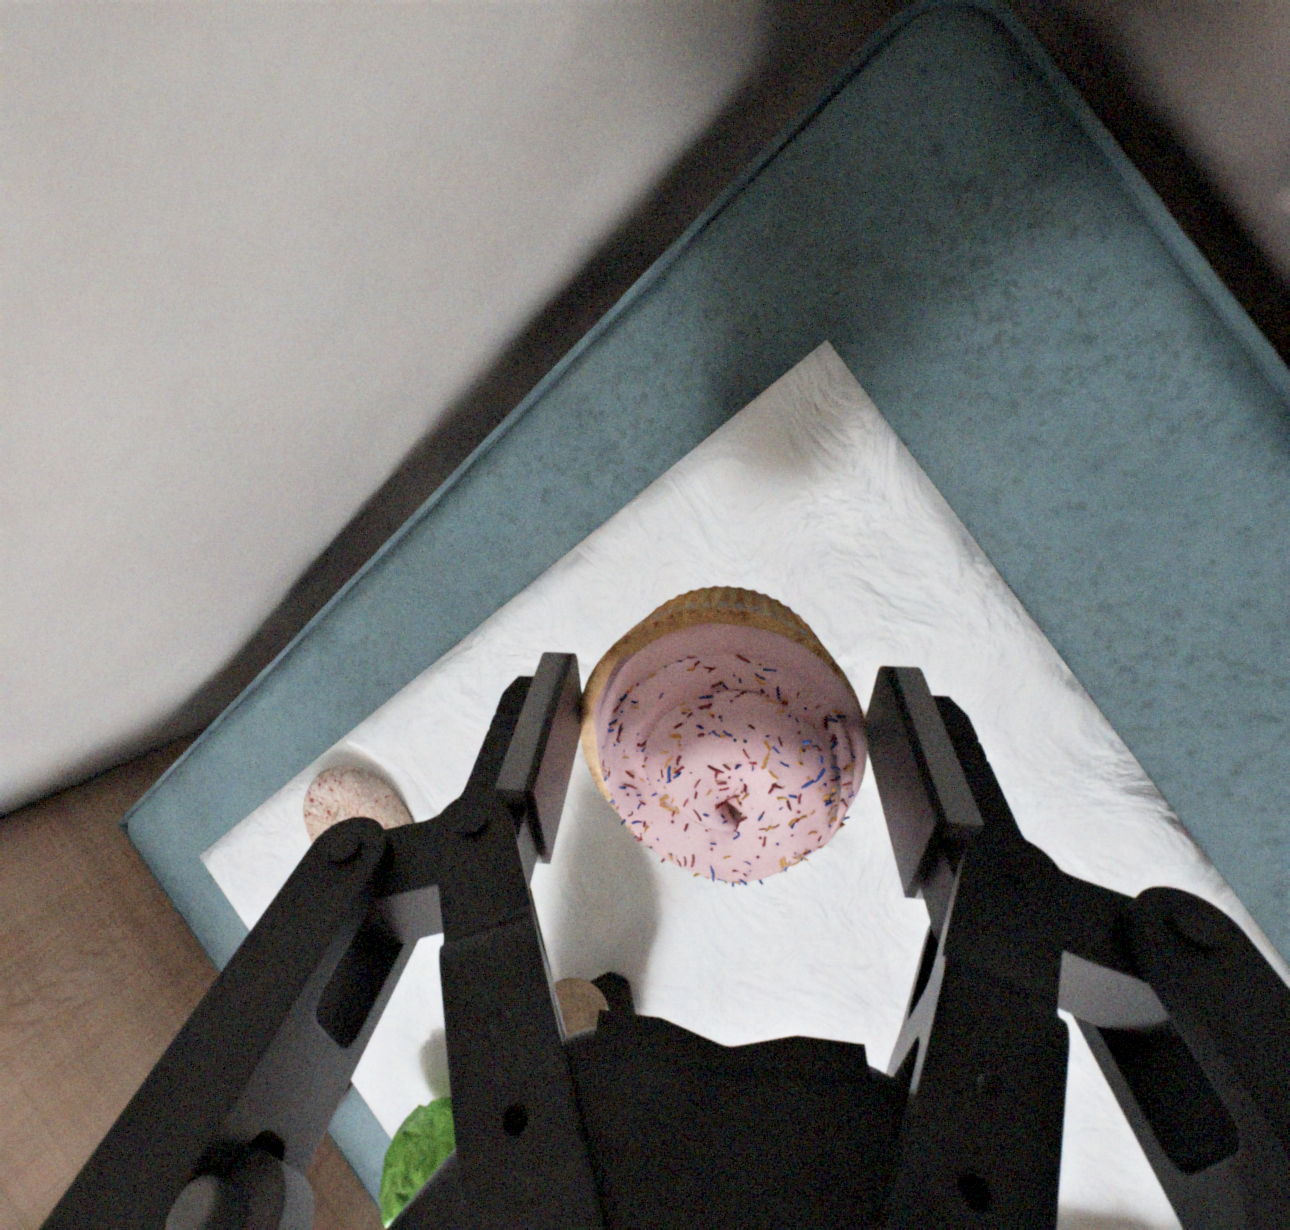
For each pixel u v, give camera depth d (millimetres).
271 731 349
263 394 229
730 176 302
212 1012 74
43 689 322
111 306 162
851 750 113
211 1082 68
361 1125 417
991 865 83
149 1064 437
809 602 213
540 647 262
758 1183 59
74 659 315
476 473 257
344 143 163
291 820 362
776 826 107
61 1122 394
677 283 206
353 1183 485
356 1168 435
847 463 198
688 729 105
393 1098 393
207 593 344
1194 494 167
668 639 120
